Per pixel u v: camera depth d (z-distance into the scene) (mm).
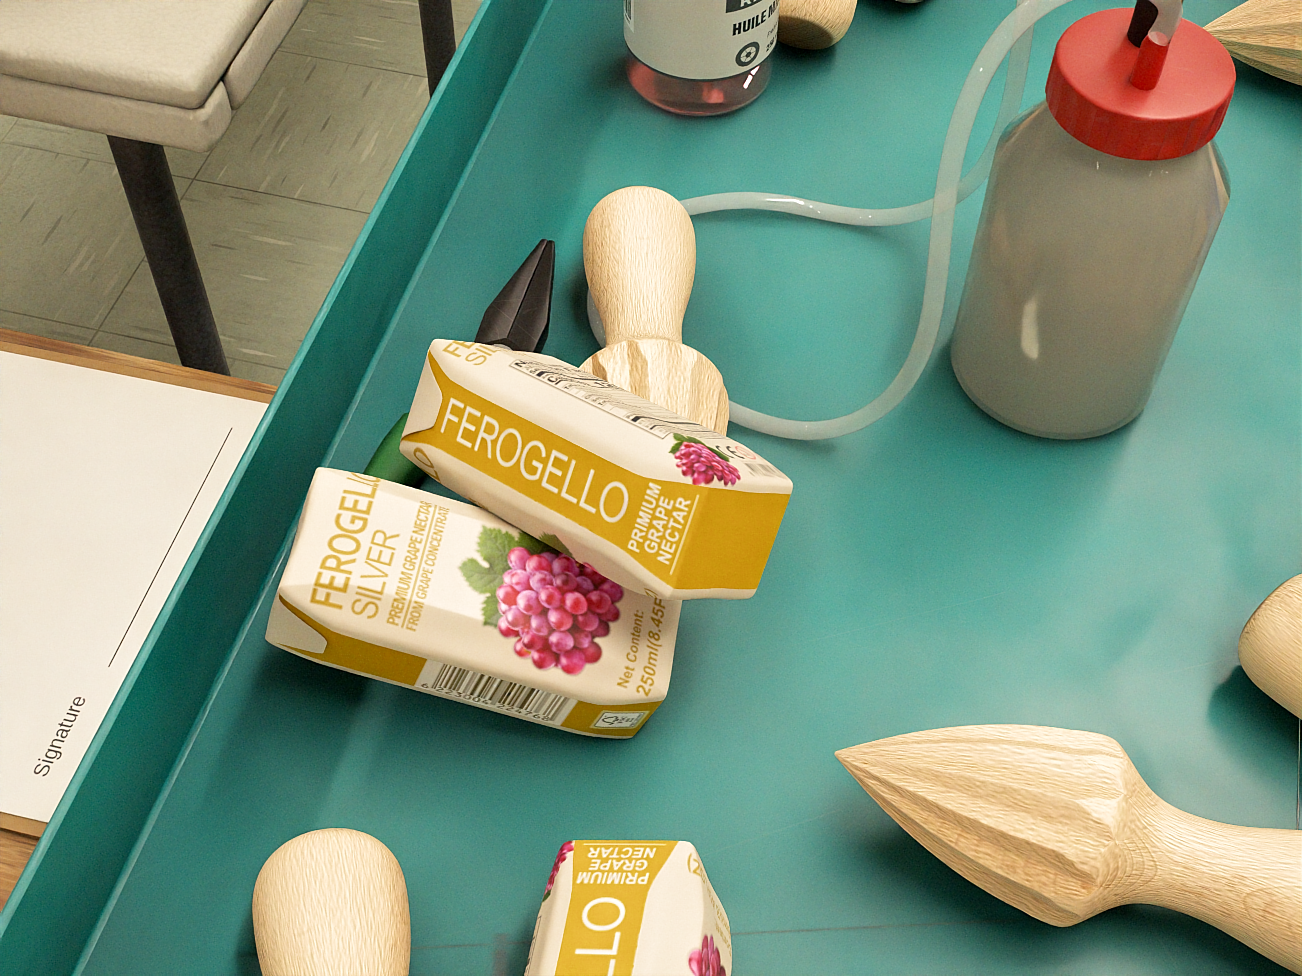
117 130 736
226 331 1613
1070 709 450
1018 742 395
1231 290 548
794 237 561
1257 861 386
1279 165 586
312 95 1832
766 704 450
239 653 458
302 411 474
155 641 408
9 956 367
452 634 406
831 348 530
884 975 403
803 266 553
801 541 483
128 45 716
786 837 426
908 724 446
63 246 1683
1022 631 465
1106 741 395
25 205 1719
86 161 1762
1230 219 569
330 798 431
